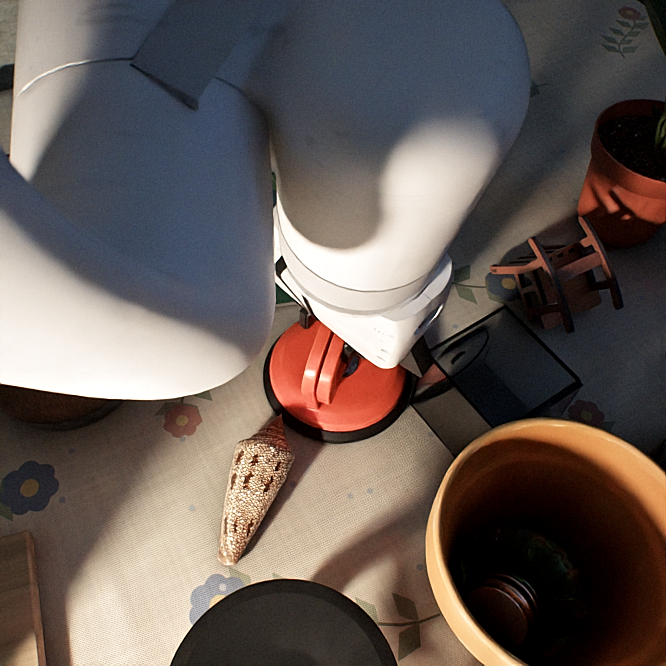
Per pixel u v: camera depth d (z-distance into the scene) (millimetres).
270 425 493
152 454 506
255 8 184
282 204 250
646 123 613
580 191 680
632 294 610
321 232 232
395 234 216
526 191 678
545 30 834
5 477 492
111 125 171
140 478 496
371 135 178
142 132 171
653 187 557
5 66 806
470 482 402
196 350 165
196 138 177
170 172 171
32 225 114
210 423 523
